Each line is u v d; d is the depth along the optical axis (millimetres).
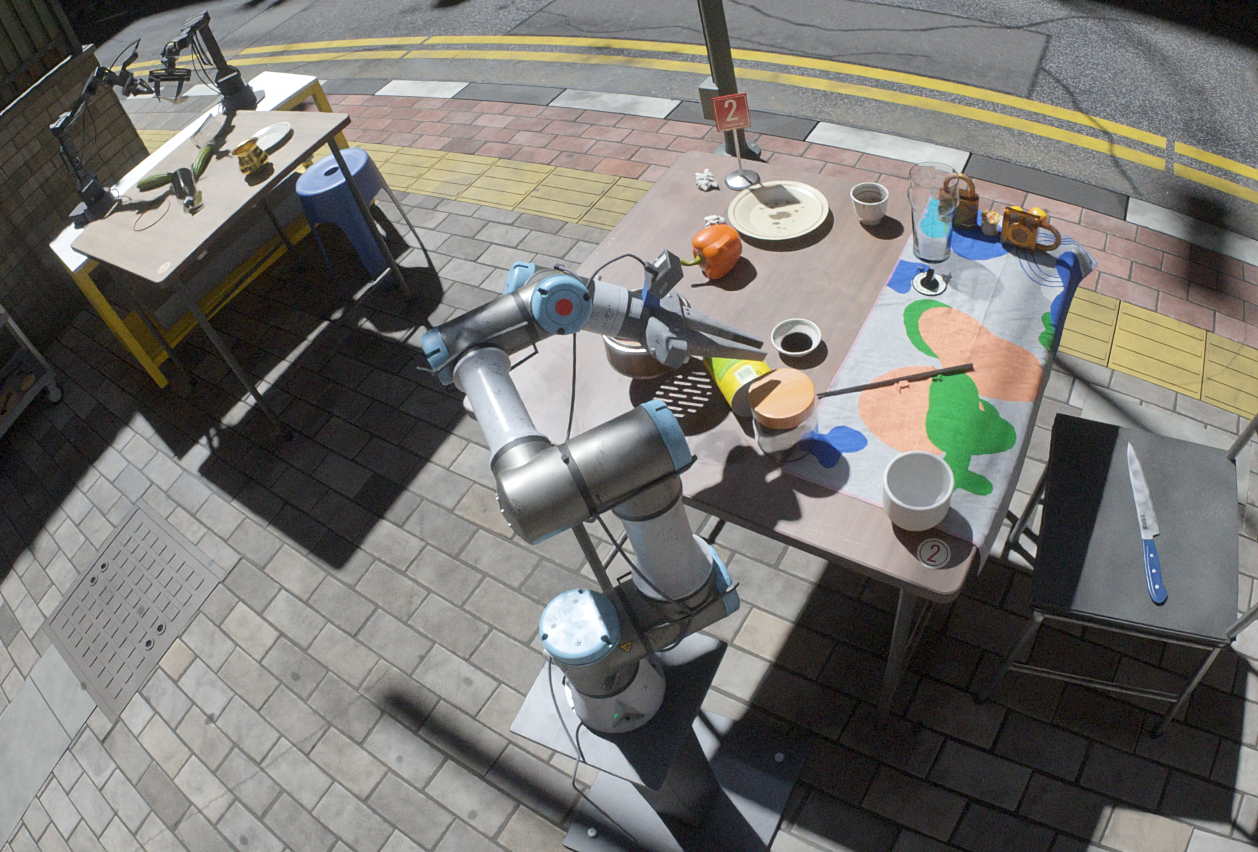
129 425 2724
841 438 1098
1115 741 1376
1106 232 2276
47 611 2225
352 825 1628
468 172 3213
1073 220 2336
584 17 4069
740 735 1594
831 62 3233
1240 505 1603
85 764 1830
